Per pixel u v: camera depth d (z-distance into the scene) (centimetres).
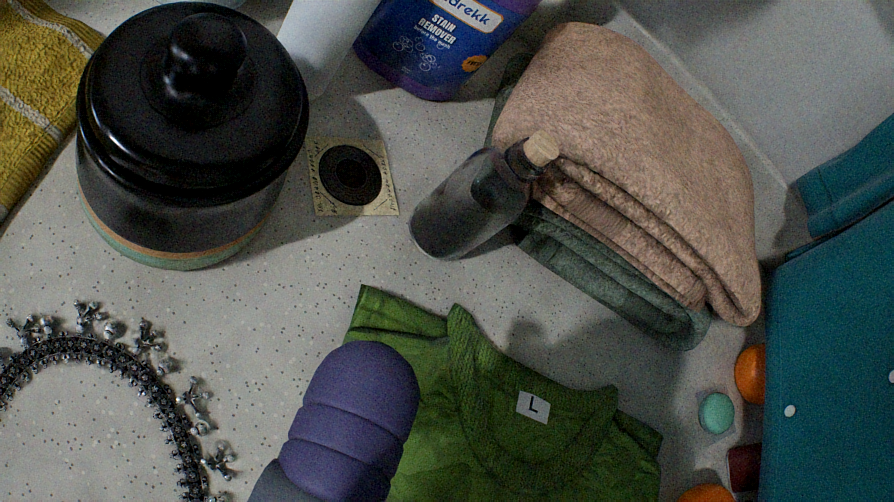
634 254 30.8
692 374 40.5
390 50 31.7
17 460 14.4
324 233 27.3
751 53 40.2
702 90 43.2
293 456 7.3
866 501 23.3
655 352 38.7
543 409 29.8
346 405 7.8
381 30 30.8
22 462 14.5
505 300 32.4
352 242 28.1
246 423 21.3
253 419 21.5
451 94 35.4
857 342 31.4
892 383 26.3
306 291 25.5
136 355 19.4
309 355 24.3
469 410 26.8
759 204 50.4
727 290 31.4
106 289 19.7
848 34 34.4
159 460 18.4
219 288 23.0
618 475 30.4
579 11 41.4
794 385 34.6
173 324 21.1
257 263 24.6
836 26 34.5
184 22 15.9
